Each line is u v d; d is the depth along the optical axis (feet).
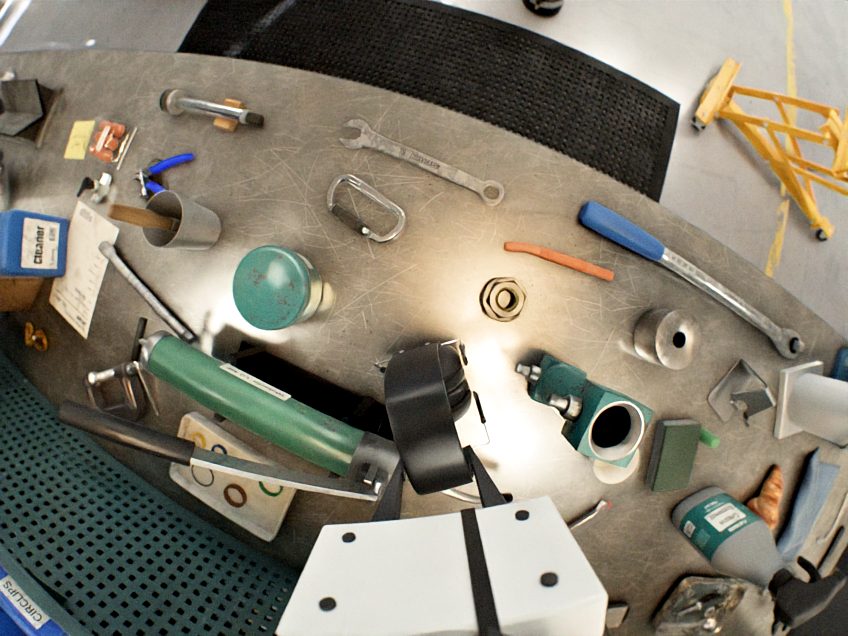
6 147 1.668
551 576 0.304
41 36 4.786
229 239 1.533
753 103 3.812
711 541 1.104
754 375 1.287
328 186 1.484
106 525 1.232
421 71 4.241
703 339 1.388
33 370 1.719
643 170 4.070
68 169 1.606
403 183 1.459
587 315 1.430
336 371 1.527
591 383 0.951
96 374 1.578
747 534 1.000
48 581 0.789
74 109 1.585
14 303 1.528
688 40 3.851
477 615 0.274
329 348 1.523
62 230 1.566
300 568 1.612
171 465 1.558
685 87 3.934
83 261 1.619
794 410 1.251
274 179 1.500
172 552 1.326
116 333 1.621
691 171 4.028
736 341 1.371
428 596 0.317
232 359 1.287
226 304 1.551
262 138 1.494
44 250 1.449
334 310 1.512
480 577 0.328
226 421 1.588
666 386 1.416
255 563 1.555
